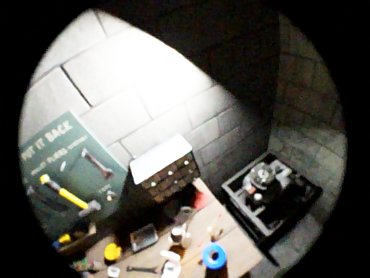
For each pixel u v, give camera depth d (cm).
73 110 49.3
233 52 67.5
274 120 117.8
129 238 90.3
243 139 113.3
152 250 81.5
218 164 115.2
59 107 46.4
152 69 55.2
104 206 79.1
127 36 45.1
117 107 56.7
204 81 68.9
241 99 87.7
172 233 76.7
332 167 86.3
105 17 39.0
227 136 100.8
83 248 93.9
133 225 96.0
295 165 121.2
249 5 56.7
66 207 67.0
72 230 72.1
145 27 46.0
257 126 112.7
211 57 63.8
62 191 56.8
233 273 62.9
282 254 117.2
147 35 47.8
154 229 88.2
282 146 124.7
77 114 50.7
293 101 92.6
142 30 46.1
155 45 50.8
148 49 50.5
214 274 65.1
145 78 56.1
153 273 72.4
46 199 59.1
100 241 93.5
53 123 46.4
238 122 98.3
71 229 72.7
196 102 73.4
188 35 54.0
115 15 40.0
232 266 65.3
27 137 44.7
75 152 55.8
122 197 82.0
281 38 74.9
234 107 88.5
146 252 81.5
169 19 47.8
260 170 92.4
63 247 72.6
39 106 42.6
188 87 66.7
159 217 95.1
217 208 88.3
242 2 54.6
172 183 75.1
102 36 41.8
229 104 85.2
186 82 64.9
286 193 129.6
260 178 88.1
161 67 56.3
